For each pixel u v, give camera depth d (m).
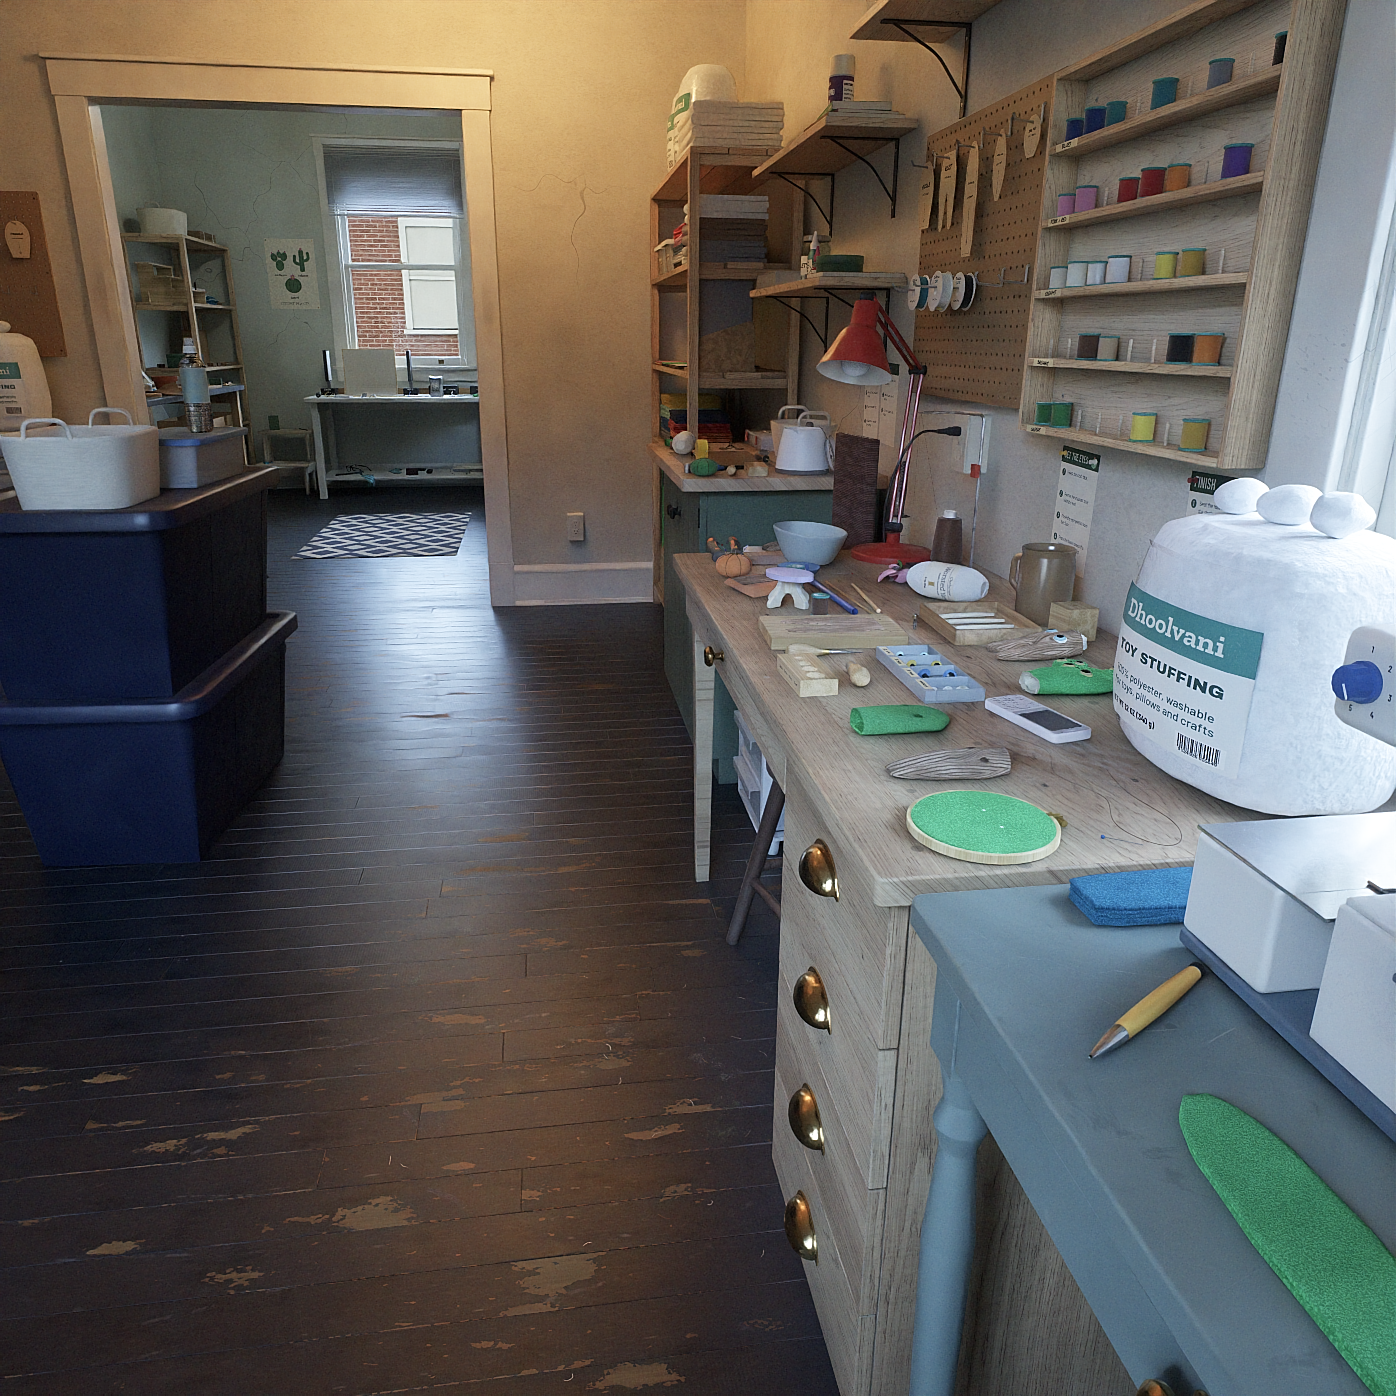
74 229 4.093
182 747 2.320
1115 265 1.526
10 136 3.965
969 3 1.959
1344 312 1.134
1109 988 0.728
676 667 3.253
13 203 4.017
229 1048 1.814
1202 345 1.331
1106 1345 1.126
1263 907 0.683
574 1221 1.464
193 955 2.085
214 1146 1.595
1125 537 1.612
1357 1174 0.567
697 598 1.845
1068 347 1.689
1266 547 0.947
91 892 2.318
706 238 3.342
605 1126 1.640
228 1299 1.342
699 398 4.280
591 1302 1.341
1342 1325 0.474
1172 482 1.486
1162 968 0.752
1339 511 0.925
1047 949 0.775
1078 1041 0.673
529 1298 1.346
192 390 2.594
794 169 2.993
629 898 2.306
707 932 2.176
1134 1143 0.588
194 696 2.285
